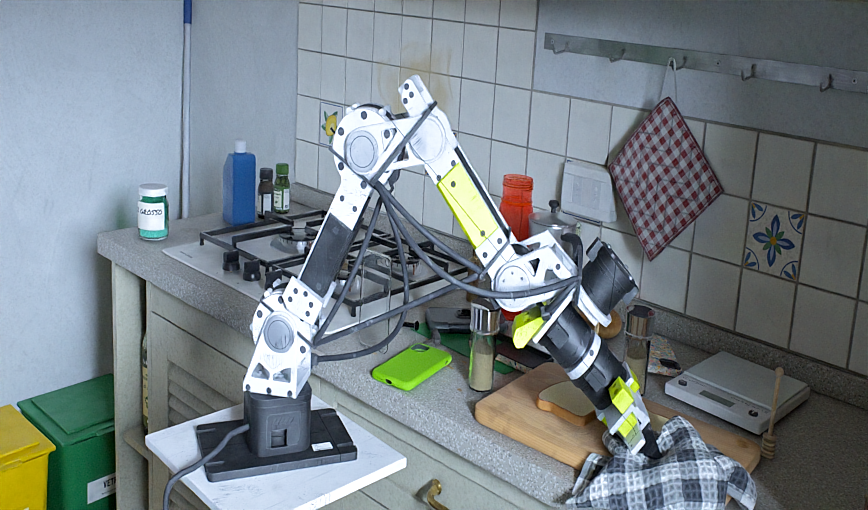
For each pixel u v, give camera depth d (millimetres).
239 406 1275
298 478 1106
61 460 2285
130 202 2636
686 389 1383
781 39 1466
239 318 1612
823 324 1459
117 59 2528
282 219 2022
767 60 1481
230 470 1089
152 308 1893
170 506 1939
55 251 2474
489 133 1909
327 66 2257
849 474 1213
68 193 2475
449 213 2016
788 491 1155
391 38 2087
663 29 1611
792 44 1455
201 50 2666
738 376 1436
